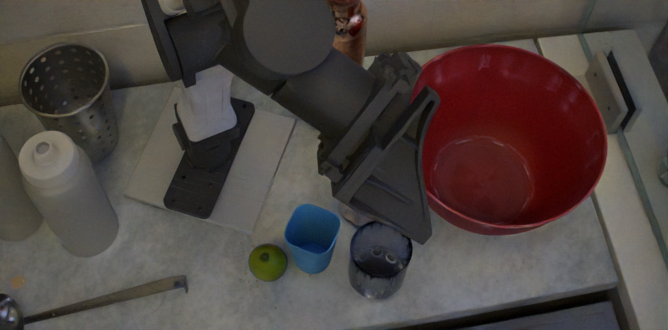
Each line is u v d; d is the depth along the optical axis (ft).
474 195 3.781
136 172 3.764
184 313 3.470
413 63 1.971
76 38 3.707
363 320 3.485
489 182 3.816
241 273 3.572
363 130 1.839
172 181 3.710
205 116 3.100
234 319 3.466
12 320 3.403
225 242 3.642
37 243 3.601
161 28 2.497
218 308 3.488
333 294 3.539
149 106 3.984
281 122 3.924
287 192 3.776
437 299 3.543
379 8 3.932
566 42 4.276
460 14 4.083
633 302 3.558
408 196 1.913
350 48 3.519
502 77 3.752
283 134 3.891
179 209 3.642
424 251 3.653
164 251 3.609
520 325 3.636
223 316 3.471
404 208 1.925
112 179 3.778
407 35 4.168
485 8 4.072
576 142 3.622
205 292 3.522
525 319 3.651
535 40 4.402
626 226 3.746
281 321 3.470
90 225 3.657
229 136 3.416
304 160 3.863
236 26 1.644
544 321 3.648
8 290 3.482
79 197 3.725
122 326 3.428
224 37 1.744
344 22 3.387
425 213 1.933
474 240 3.688
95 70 3.644
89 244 3.610
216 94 2.919
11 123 3.912
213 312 3.478
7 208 3.681
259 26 1.567
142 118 3.949
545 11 4.175
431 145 3.847
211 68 2.741
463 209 3.745
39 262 3.556
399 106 2.057
